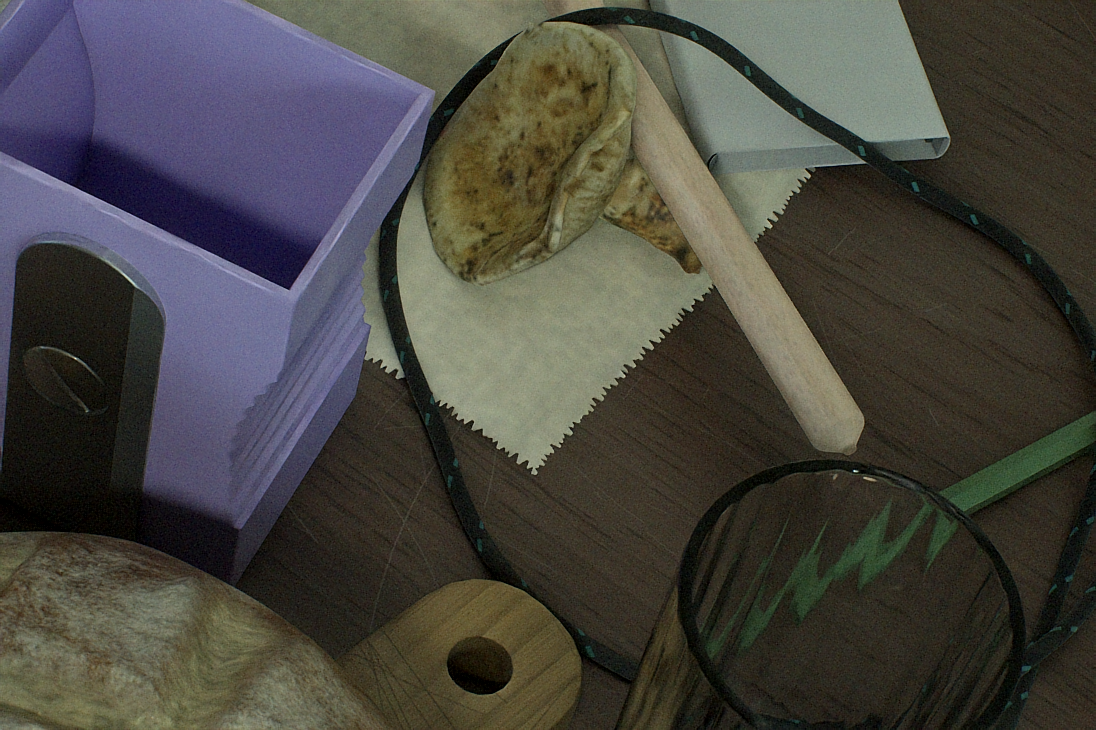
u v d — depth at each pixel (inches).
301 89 25.58
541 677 26.44
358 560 27.60
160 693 21.89
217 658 22.70
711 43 30.28
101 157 27.37
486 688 27.11
